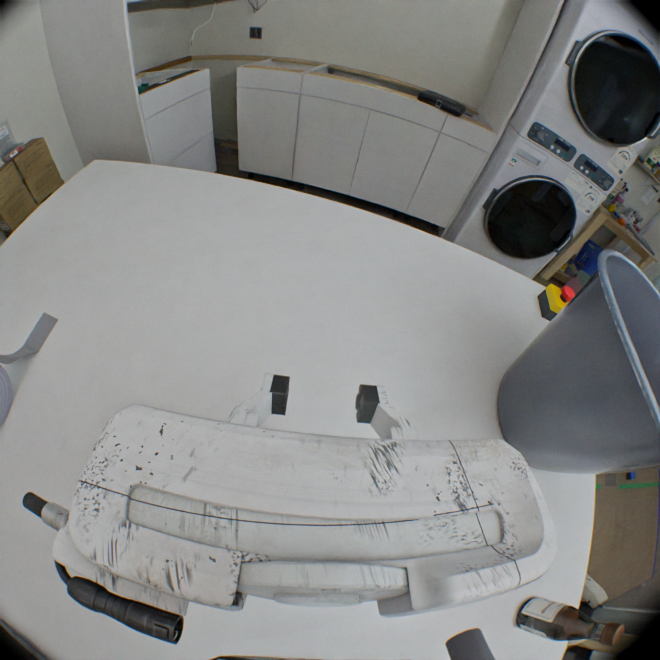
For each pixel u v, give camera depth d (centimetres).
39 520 21.3
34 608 13.1
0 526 17.9
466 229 154.9
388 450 11.0
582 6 31.8
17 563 16.1
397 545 7.6
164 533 6.7
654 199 120.5
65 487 25.1
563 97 71.4
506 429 36.0
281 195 60.4
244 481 9.0
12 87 50.5
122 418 10.2
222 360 38.8
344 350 42.3
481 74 125.9
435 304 49.7
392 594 6.7
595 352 20.2
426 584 6.0
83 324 37.8
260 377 38.4
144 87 87.4
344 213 59.7
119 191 56.3
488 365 44.5
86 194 55.0
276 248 51.3
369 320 45.8
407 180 160.1
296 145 159.3
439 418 38.5
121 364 35.8
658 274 175.5
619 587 63.1
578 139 83.0
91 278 42.5
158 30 110.3
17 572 15.3
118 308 40.4
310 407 37.2
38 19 37.0
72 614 15.4
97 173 60.4
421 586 6.0
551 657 15.0
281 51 148.3
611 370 17.9
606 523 91.5
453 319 48.6
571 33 45.5
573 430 22.8
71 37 52.9
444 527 8.2
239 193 59.1
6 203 70.4
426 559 6.9
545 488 33.4
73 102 84.0
